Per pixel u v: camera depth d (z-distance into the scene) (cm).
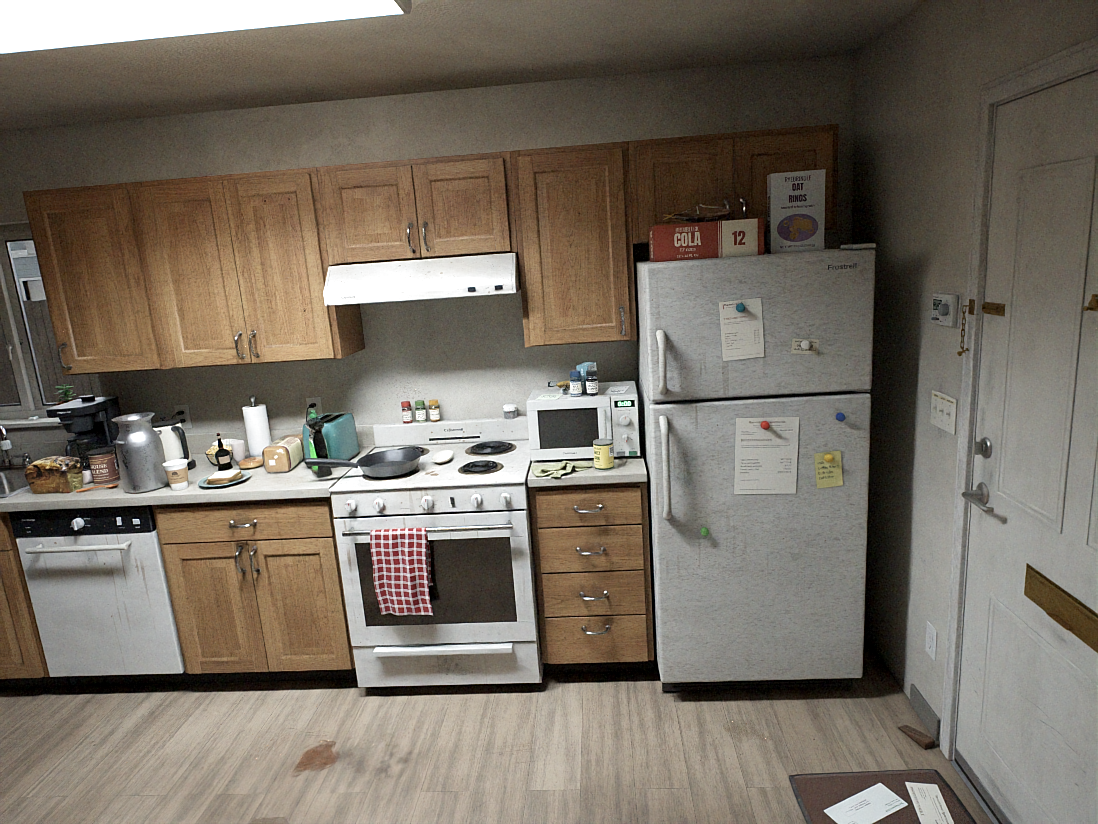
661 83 293.0
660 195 271.4
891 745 244.3
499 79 286.9
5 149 315.8
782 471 249.3
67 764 264.8
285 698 296.3
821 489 250.1
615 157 268.8
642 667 296.4
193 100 285.6
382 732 270.2
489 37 231.8
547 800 230.6
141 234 288.7
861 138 285.0
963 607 222.9
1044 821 186.4
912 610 260.9
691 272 236.3
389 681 289.2
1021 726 194.7
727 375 243.2
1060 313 168.9
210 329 293.9
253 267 287.6
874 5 227.2
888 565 281.1
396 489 271.1
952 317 215.6
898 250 256.1
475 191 274.9
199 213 283.5
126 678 313.9
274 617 290.8
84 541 289.0
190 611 292.7
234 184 280.0
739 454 249.0
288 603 288.9
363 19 206.6
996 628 204.7
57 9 167.4
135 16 171.3
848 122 291.8
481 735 264.5
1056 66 162.8
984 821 210.5
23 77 239.0
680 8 216.8
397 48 236.5
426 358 325.0
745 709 268.5
